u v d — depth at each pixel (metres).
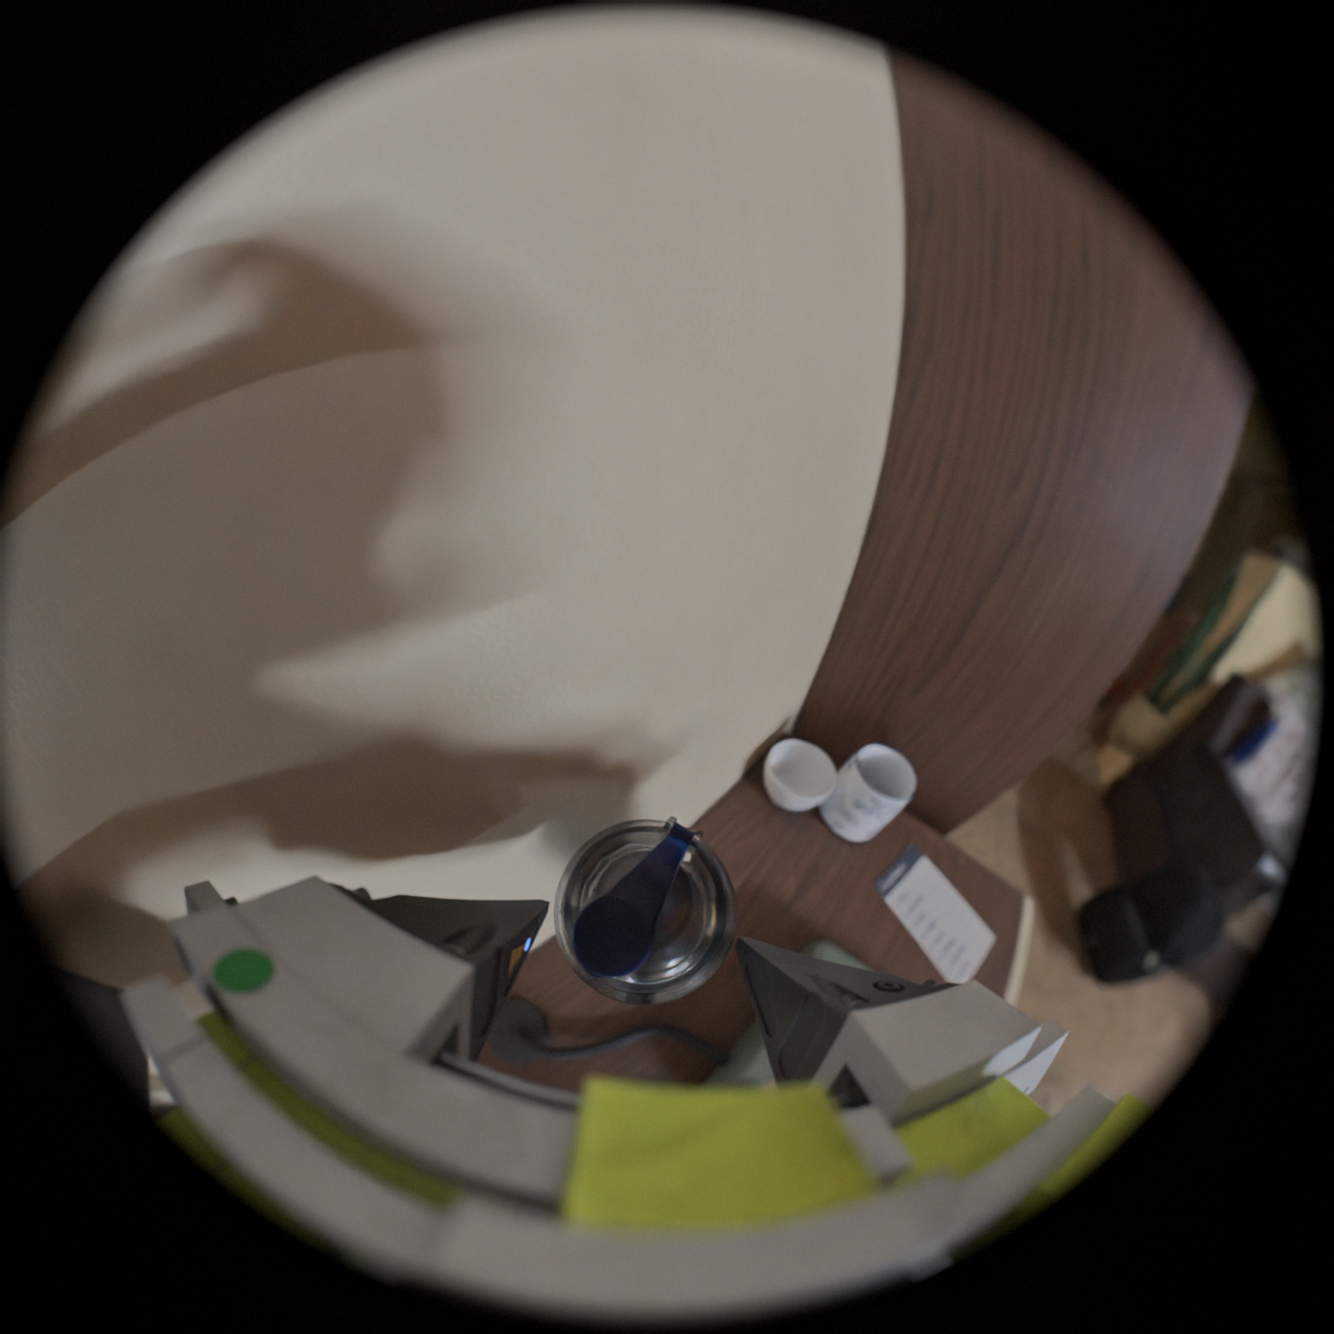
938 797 0.290
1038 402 0.086
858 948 0.196
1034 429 0.100
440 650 0.066
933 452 0.177
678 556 0.106
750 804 0.344
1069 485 0.096
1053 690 0.156
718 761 0.268
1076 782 0.656
